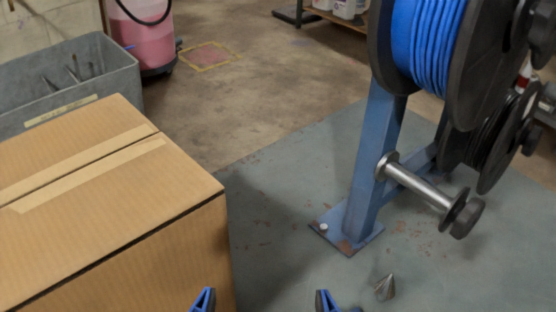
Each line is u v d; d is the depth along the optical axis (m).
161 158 0.404
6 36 1.706
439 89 0.372
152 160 0.401
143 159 0.402
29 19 1.752
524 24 0.326
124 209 0.346
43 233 0.315
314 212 0.731
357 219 0.639
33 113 1.438
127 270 0.334
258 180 0.794
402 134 0.936
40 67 1.864
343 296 0.591
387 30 0.360
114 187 0.367
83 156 0.401
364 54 3.333
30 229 0.317
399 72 0.415
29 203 0.342
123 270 0.330
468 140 0.650
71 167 0.386
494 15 0.297
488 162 0.597
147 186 0.371
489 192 0.782
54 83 1.960
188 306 0.435
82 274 0.298
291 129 2.422
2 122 1.354
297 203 0.748
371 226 0.666
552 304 0.560
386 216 0.727
